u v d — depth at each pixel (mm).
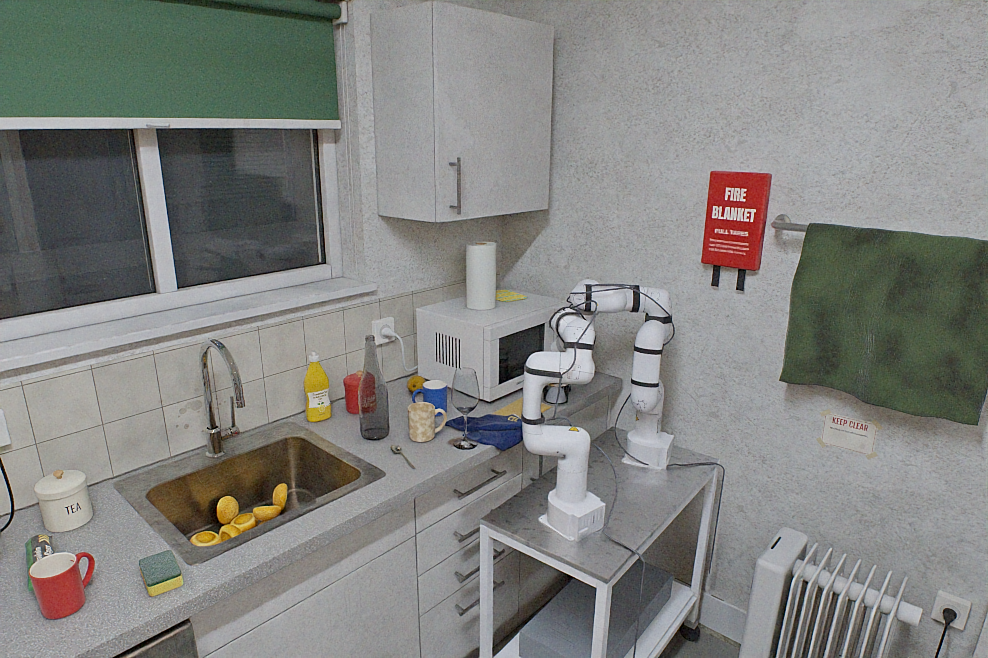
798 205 1807
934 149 1555
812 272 1717
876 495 1834
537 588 2275
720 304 2035
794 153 1783
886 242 1583
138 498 1532
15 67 1346
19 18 1334
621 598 2039
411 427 1833
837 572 1728
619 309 1905
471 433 1885
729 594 2247
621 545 1623
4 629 1108
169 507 1627
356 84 1940
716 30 1849
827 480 1923
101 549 1340
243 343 1833
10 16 1321
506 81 1998
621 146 2146
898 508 1799
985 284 1459
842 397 1841
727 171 1890
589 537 1656
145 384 1645
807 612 1736
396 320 2257
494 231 2561
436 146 1852
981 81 1458
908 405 1615
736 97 1855
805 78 1718
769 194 1845
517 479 2027
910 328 1590
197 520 1689
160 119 1588
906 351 1601
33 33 1358
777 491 2041
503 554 2060
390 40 1881
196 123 1657
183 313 1750
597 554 1588
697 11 1873
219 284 1880
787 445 1986
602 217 2260
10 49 1333
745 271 1933
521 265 2565
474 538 1921
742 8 1786
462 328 2095
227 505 1702
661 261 2142
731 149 1900
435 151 1860
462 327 2094
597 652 1575
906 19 1530
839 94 1671
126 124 1532
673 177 2046
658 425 2003
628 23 2028
